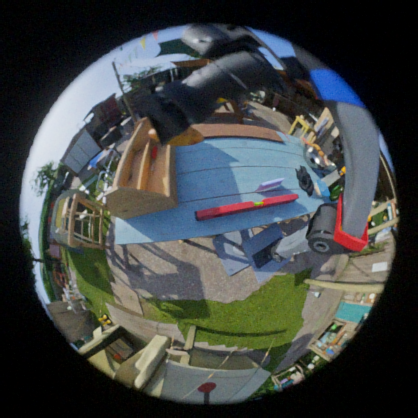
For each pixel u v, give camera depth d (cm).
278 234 47.7
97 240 107.7
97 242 102.2
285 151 50.9
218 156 47.4
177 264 104.0
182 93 6.2
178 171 45.2
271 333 66.1
